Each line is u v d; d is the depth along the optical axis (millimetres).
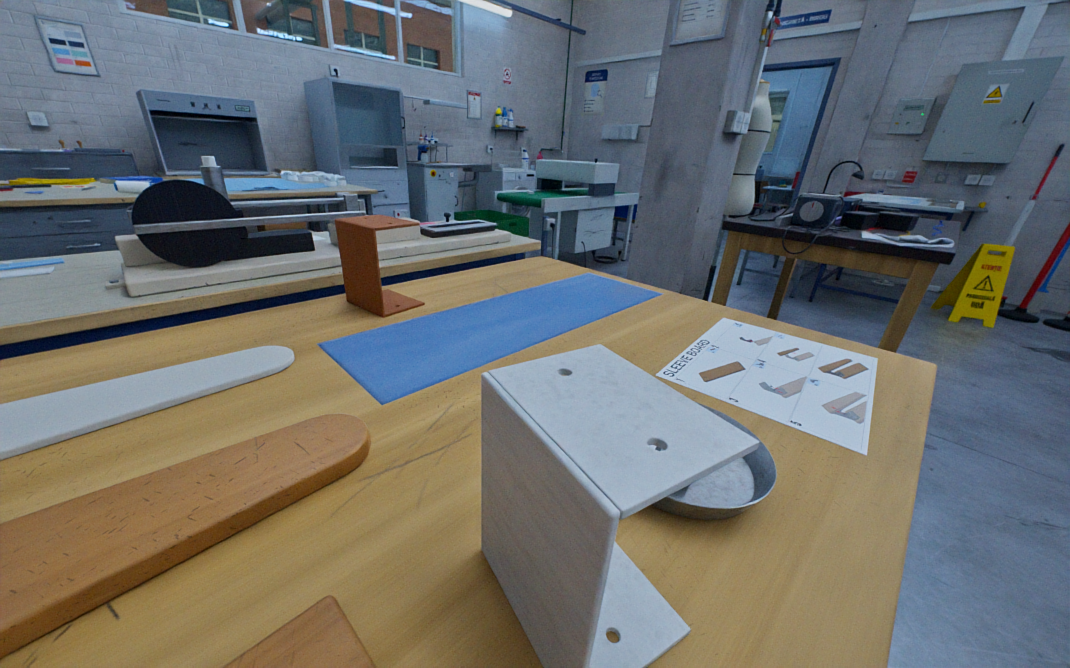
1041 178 3401
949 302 3406
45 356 431
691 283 2187
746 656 198
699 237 2061
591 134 6351
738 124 1839
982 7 3363
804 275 3640
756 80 1867
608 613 210
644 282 2260
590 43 5964
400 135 4114
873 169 4129
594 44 5923
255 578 223
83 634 195
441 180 4540
